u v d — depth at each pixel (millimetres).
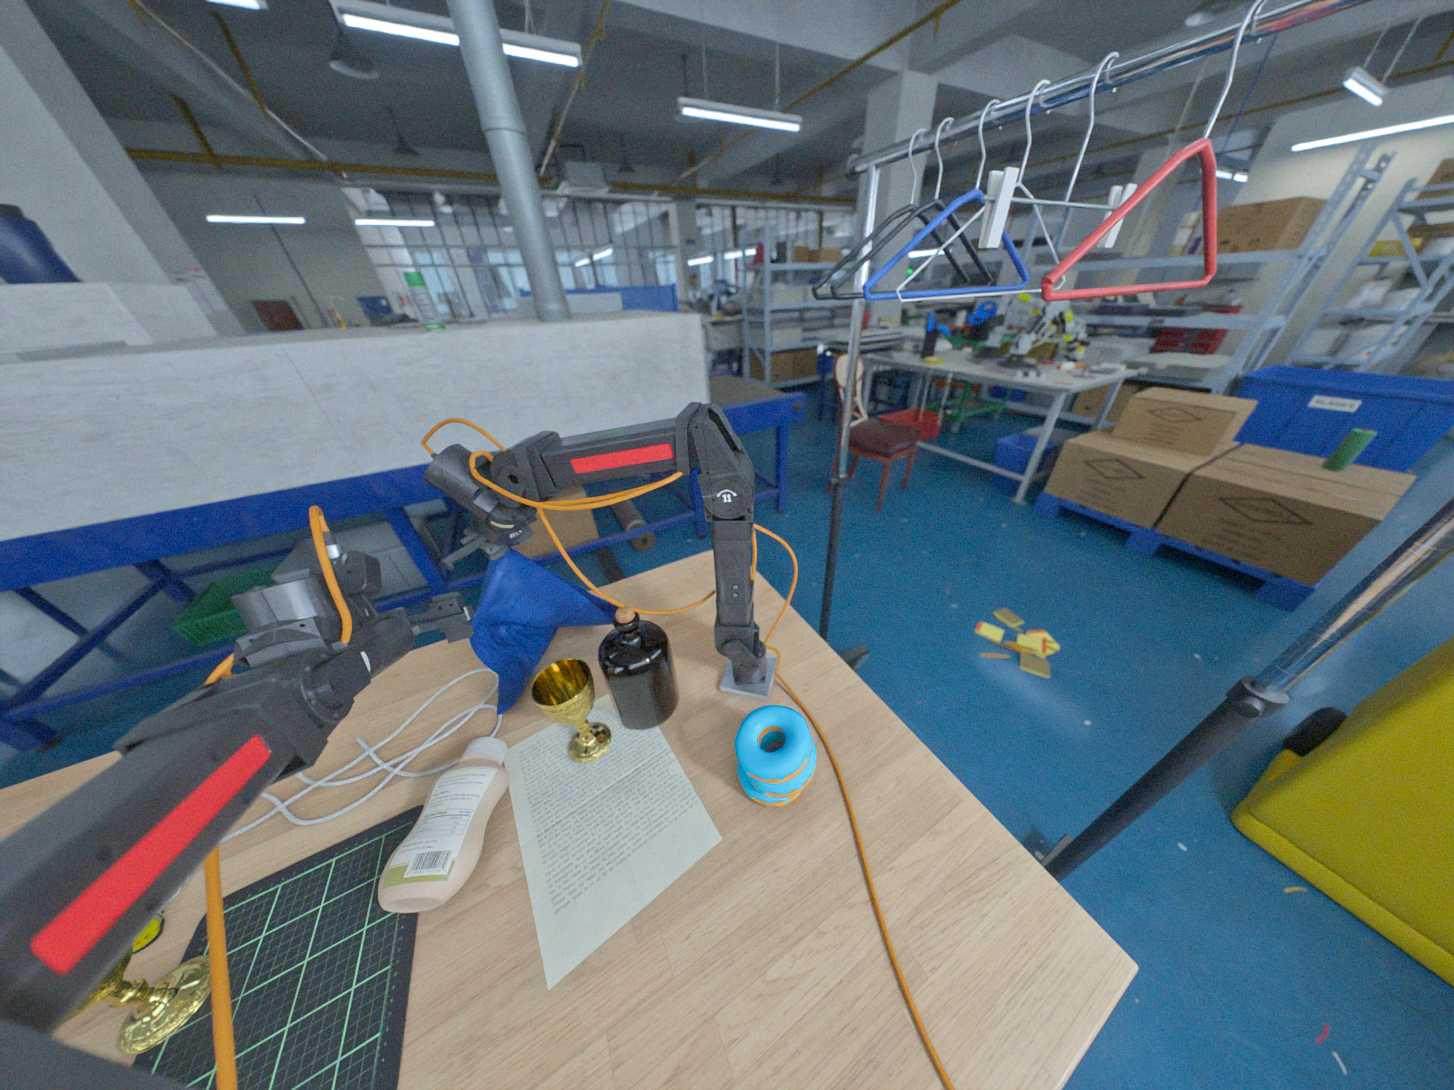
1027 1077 333
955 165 11000
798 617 803
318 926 428
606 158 9183
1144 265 3307
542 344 1618
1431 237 3507
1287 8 332
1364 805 915
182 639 1965
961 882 441
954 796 515
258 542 2752
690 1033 359
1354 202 2742
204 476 1327
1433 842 846
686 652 736
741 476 428
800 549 2432
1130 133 7115
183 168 6788
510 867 468
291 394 1337
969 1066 338
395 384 1454
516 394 1655
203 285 3166
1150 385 3737
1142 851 1107
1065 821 1174
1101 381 2453
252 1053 357
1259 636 1731
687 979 387
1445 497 2672
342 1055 354
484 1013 373
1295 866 1045
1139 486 2194
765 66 5633
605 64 5412
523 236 1646
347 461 1489
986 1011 363
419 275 1469
